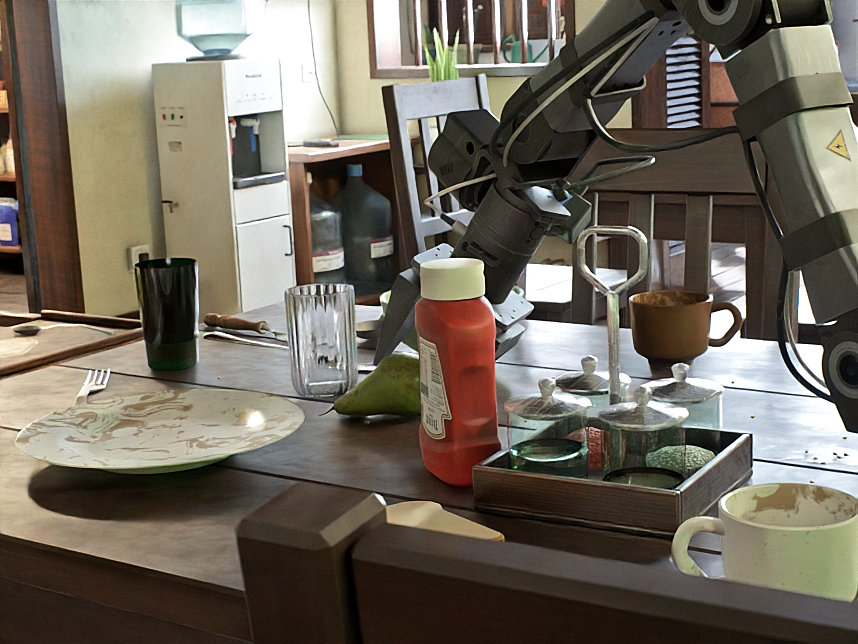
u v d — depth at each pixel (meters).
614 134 1.948
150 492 1.141
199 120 4.945
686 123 5.629
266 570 0.460
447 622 0.437
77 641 1.092
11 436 1.319
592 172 1.384
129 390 1.469
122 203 5.059
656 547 0.975
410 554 0.441
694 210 1.906
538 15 9.464
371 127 5.943
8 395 1.471
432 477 1.146
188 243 5.083
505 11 9.616
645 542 0.985
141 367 1.567
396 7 5.936
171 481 1.166
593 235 1.981
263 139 5.191
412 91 3.544
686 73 5.598
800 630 0.377
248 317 1.809
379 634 0.454
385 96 3.481
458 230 1.278
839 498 0.866
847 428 0.956
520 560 0.427
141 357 1.615
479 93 3.784
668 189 1.916
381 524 0.460
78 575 1.018
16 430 1.344
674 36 1.102
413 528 0.455
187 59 5.000
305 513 0.462
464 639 0.436
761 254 2.883
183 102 4.971
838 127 0.989
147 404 1.329
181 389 1.463
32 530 1.066
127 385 1.490
